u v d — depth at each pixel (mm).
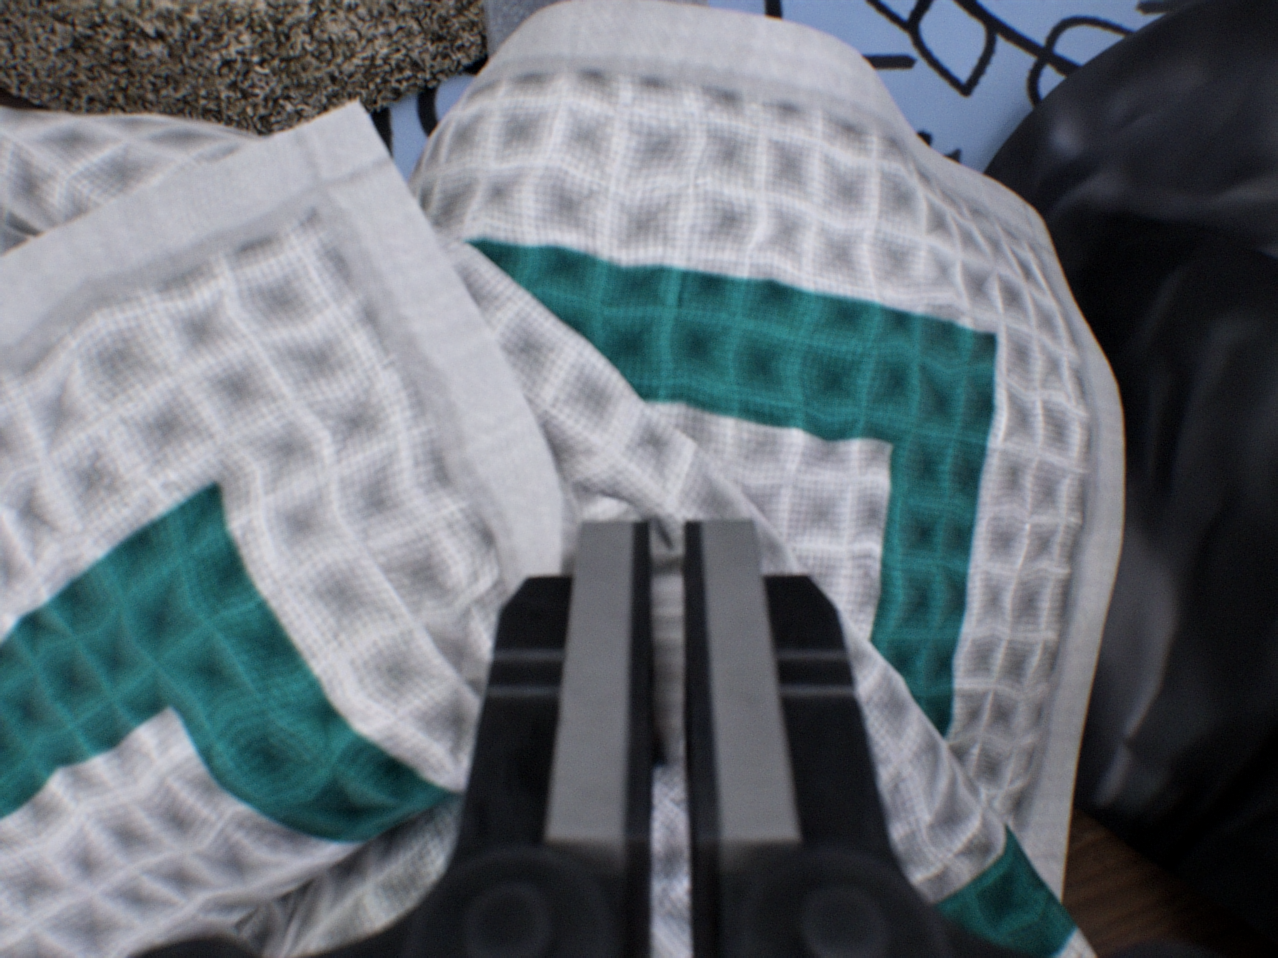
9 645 107
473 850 66
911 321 121
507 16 151
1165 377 156
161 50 157
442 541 100
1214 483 150
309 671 95
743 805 64
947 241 128
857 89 122
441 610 99
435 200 125
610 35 118
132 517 99
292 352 102
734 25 118
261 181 106
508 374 102
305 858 105
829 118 119
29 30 158
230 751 98
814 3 190
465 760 96
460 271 108
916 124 185
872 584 122
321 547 97
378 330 103
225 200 105
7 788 110
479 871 59
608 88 117
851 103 121
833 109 120
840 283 118
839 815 68
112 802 106
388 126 177
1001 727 141
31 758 109
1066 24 193
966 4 193
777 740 68
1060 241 175
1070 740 151
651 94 116
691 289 114
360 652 95
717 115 117
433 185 127
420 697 95
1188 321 154
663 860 108
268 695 95
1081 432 141
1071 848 156
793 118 118
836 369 116
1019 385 133
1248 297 149
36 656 106
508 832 67
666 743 89
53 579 103
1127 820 151
